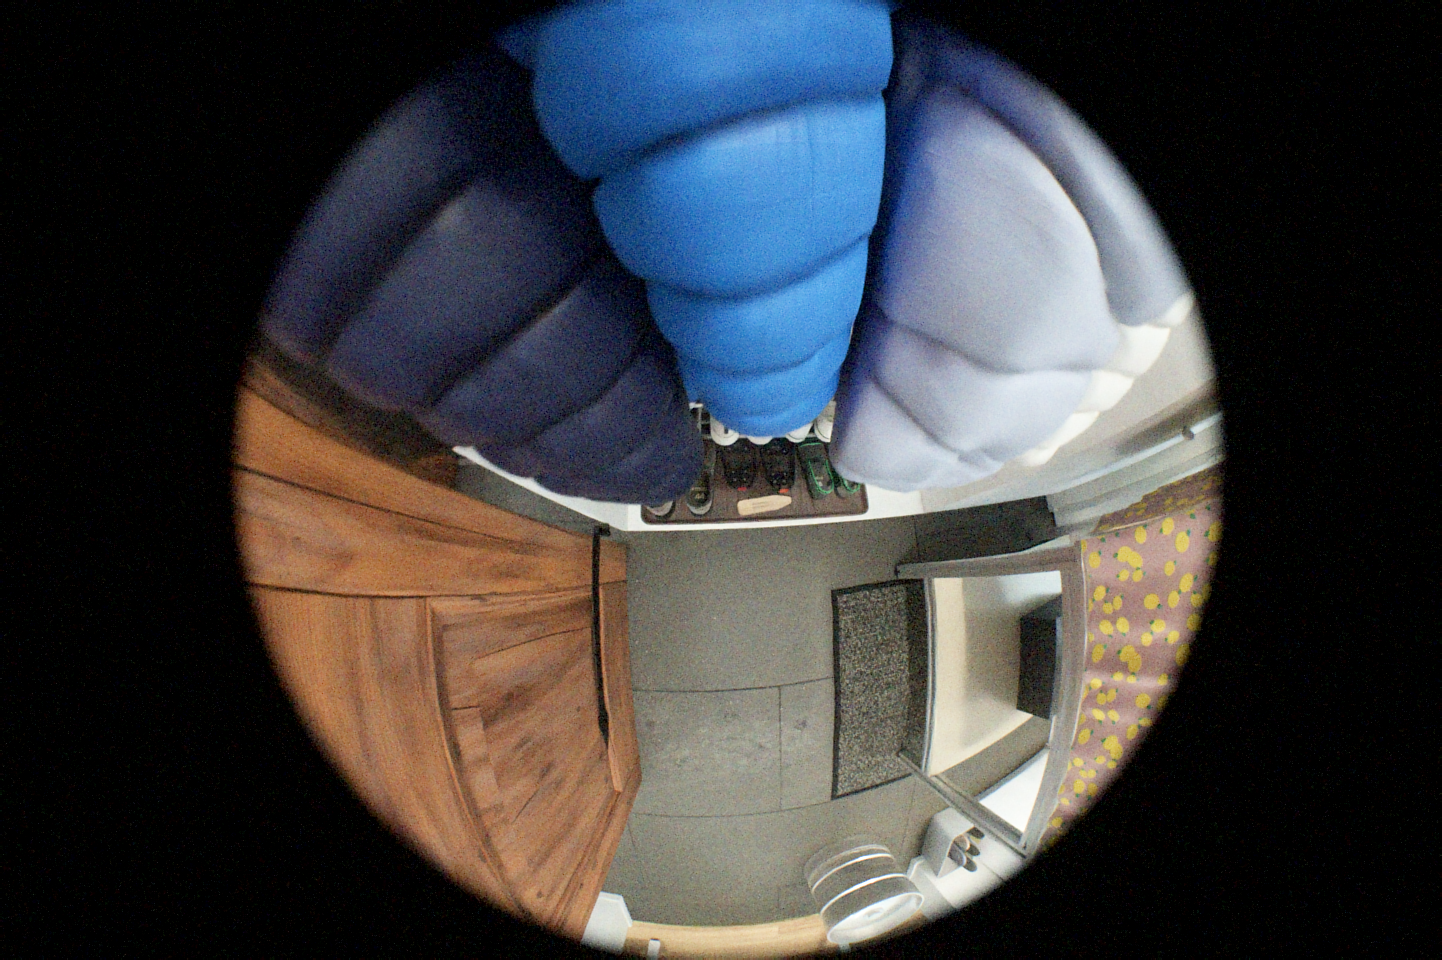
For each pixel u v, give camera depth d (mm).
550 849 182
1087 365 52
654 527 926
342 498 113
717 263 51
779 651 897
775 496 932
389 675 119
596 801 384
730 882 494
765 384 100
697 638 903
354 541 121
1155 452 420
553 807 254
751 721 808
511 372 74
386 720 92
